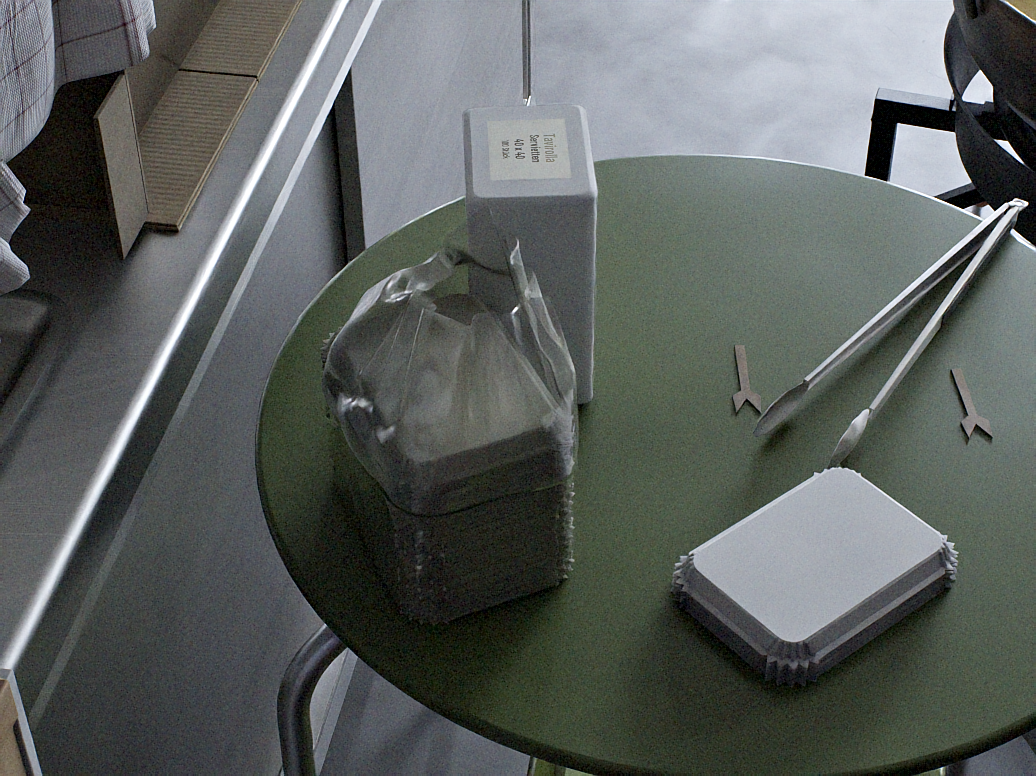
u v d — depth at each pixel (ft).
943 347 5.161
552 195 4.555
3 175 2.784
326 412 4.976
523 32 9.052
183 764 5.139
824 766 4.089
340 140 5.974
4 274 2.810
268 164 4.852
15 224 2.895
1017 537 4.610
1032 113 6.508
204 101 4.995
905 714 4.196
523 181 4.600
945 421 4.932
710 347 5.168
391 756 7.068
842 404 4.986
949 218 5.615
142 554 4.613
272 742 6.067
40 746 4.091
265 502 4.723
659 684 4.266
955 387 5.034
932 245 5.514
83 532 3.846
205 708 5.286
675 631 4.387
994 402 4.988
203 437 4.992
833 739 4.145
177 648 4.972
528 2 8.975
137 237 4.574
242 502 5.423
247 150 4.857
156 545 4.710
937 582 4.447
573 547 4.595
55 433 4.040
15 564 3.747
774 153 10.096
